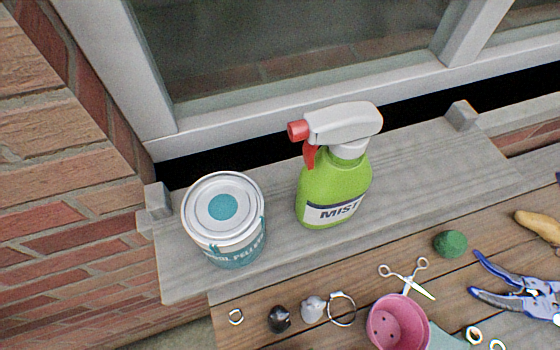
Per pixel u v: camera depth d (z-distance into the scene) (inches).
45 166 12.96
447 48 21.89
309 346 24.09
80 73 11.87
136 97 15.30
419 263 27.66
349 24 62.52
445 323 25.28
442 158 18.28
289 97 20.45
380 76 21.84
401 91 22.79
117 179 15.27
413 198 16.78
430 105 23.75
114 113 14.73
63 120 11.39
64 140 12.17
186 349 52.28
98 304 30.10
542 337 24.96
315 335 24.51
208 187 12.43
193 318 53.58
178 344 52.64
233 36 59.21
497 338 24.81
